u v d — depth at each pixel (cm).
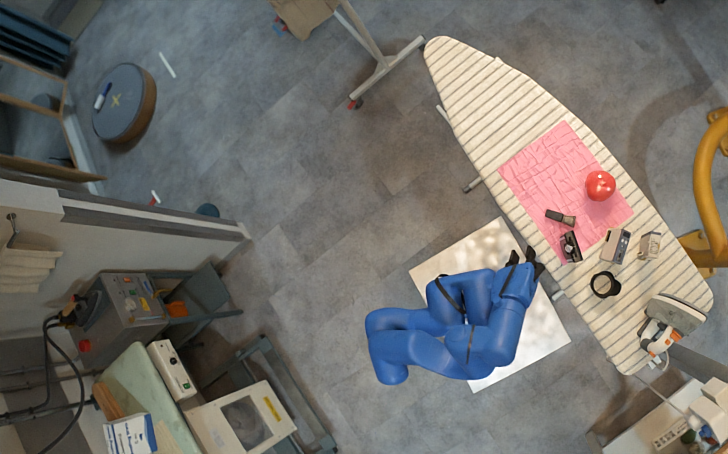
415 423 209.6
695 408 70.7
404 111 224.4
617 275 107.7
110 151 302.0
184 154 273.9
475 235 137.2
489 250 135.3
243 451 177.5
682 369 97.6
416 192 219.1
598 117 189.9
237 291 251.1
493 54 210.0
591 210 111.5
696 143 171.4
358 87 219.9
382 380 106.8
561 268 113.4
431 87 220.3
